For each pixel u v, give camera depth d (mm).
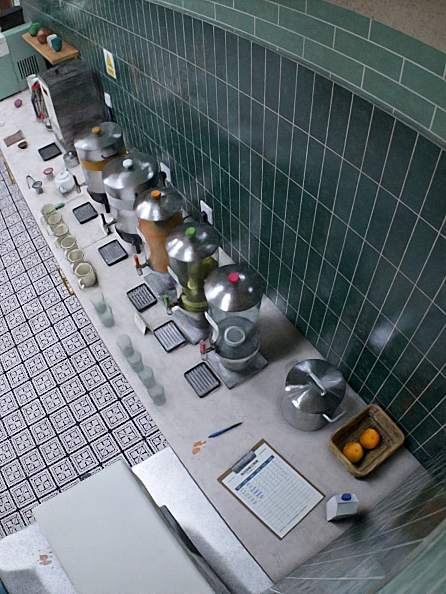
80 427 2526
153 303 1933
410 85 800
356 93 939
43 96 2480
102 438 2486
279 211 1514
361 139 1008
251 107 1325
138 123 2232
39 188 2405
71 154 2543
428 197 918
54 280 3204
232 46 1223
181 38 1432
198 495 1457
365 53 850
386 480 1452
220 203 1885
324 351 1739
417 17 680
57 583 1241
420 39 709
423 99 793
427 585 274
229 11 1143
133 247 2151
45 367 2771
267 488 1462
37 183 2420
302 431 1589
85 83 2362
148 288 1980
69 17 2317
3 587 1191
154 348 1818
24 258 3350
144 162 1841
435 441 1330
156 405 1668
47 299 3101
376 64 843
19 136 2842
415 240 1024
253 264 1911
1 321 2994
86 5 1992
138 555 773
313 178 1257
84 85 2368
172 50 1532
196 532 1375
